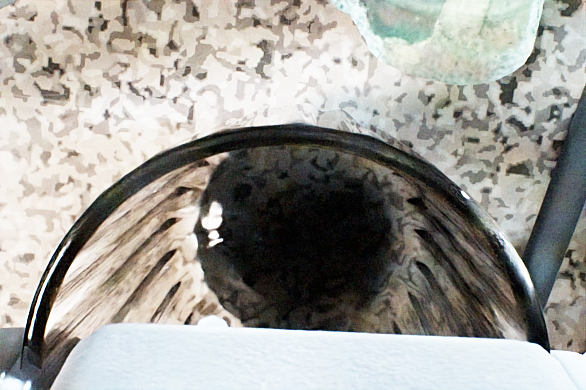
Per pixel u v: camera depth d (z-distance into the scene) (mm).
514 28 155
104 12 196
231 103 199
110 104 199
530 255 192
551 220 189
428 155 200
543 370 51
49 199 203
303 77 197
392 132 199
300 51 196
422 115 198
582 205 189
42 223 204
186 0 195
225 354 50
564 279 204
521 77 196
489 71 158
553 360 53
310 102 198
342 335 54
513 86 197
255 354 50
